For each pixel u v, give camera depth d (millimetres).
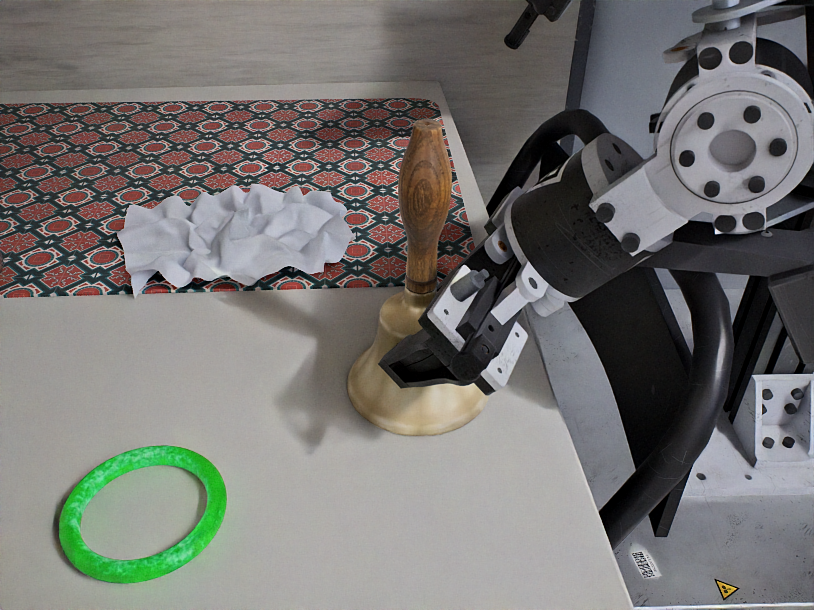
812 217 621
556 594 330
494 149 914
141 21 784
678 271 459
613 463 740
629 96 1057
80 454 391
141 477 379
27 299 496
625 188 292
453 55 839
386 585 333
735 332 759
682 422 420
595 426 779
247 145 680
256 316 485
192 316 484
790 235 320
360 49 825
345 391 430
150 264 489
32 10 767
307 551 346
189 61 814
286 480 379
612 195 295
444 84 859
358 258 535
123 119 722
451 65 846
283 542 350
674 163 282
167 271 494
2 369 442
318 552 346
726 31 277
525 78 864
